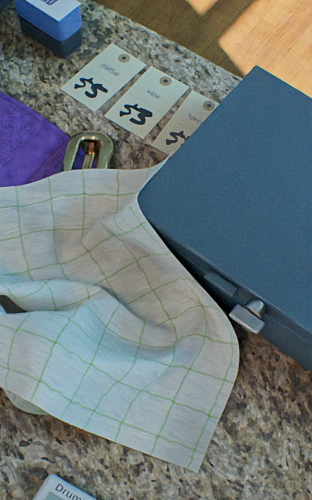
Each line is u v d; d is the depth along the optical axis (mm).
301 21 1947
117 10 1957
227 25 1935
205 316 609
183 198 587
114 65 729
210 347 603
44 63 732
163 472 560
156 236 579
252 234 574
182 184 593
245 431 574
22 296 580
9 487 554
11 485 554
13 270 625
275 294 552
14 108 703
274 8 1967
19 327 540
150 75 724
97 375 545
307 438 572
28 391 521
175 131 695
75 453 566
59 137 688
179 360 580
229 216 581
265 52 1895
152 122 699
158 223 578
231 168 600
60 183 648
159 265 628
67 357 533
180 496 552
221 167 600
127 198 645
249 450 568
